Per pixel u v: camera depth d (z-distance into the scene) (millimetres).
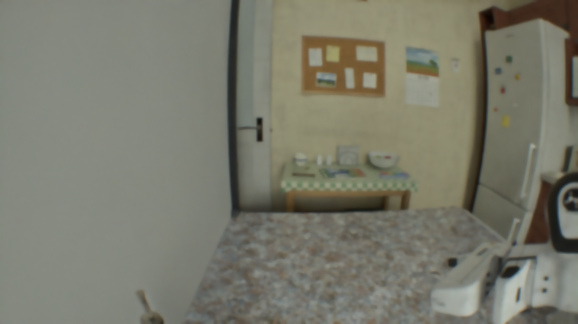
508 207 1193
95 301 203
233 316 497
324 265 715
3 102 100
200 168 666
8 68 100
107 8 217
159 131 426
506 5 1430
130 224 321
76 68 191
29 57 120
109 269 249
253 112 1527
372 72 1676
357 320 485
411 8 1550
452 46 1597
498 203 1310
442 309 251
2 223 99
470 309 220
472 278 255
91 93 226
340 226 961
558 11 751
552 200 186
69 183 194
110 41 244
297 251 793
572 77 772
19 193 121
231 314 503
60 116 176
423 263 677
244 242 838
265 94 1499
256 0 1363
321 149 1827
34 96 135
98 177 250
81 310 173
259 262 727
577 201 149
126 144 318
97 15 203
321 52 1660
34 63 127
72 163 200
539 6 893
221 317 489
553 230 171
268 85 1485
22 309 98
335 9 1591
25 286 108
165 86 436
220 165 876
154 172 410
